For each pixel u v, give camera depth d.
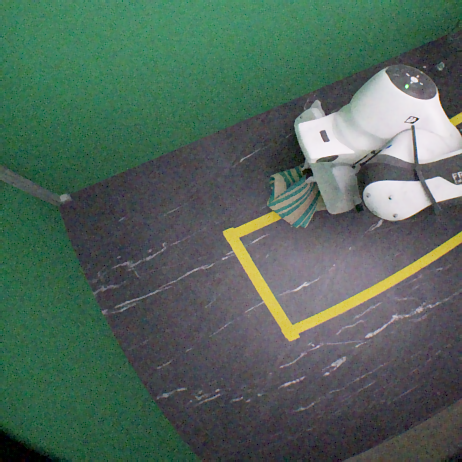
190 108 0.713
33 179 0.661
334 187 0.596
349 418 0.524
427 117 0.442
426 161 0.384
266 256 0.717
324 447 0.488
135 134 0.702
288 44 0.672
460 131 0.832
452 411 1.022
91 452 0.277
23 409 0.252
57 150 0.620
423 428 0.996
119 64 0.515
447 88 0.892
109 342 0.590
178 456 0.432
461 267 0.675
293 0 0.566
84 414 0.343
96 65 0.493
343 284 0.680
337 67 0.846
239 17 0.547
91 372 0.453
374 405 0.536
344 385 0.568
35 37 0.395
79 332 0.517
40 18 0.376
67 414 0.313
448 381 0.544
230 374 0.592
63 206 0.774
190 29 0.522
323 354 0.608
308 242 0.727
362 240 0.723
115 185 0.799
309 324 0.642
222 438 0.510
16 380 0.286
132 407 0.468
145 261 0.715
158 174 0.810
